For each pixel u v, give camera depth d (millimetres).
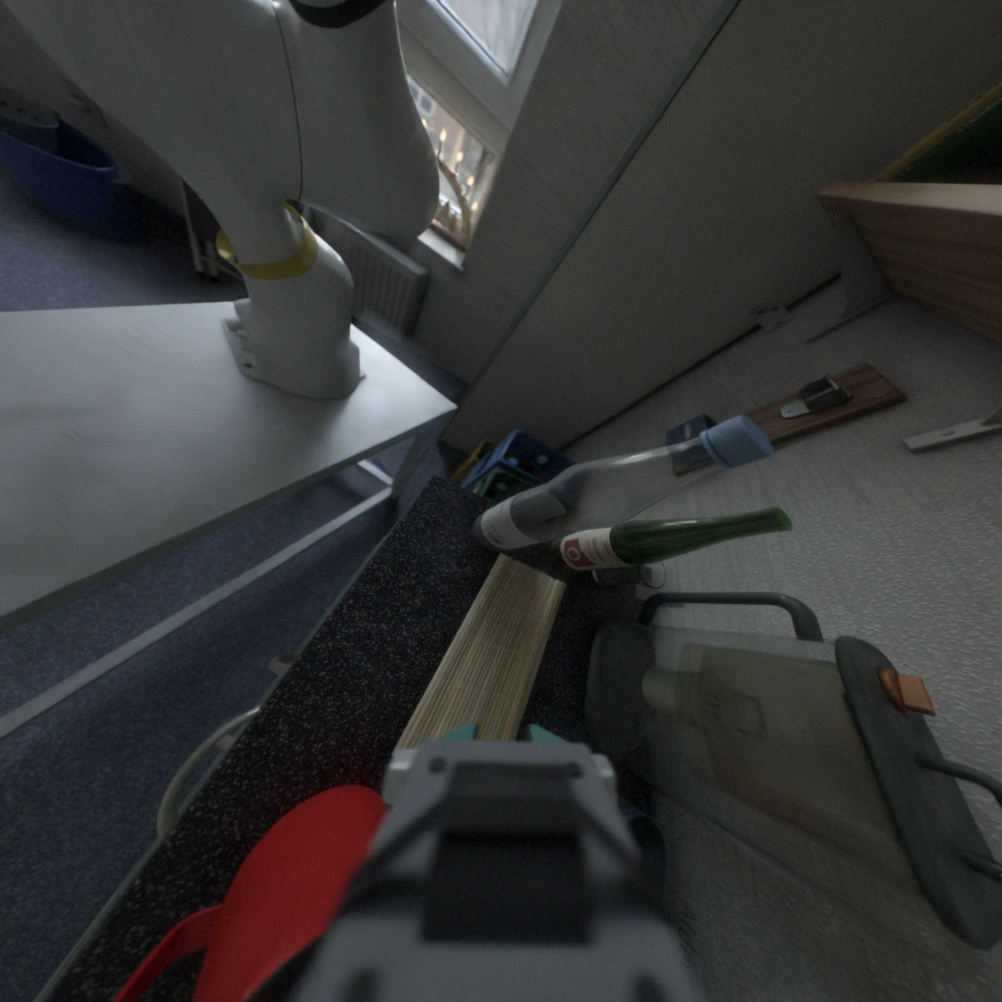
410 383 591
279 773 192
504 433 1301
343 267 328
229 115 190
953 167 364
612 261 651
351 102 196
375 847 64
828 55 395
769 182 504
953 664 236
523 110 774
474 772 72
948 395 345
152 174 1085
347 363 450
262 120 196
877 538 318
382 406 531
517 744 104
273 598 872
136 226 1083
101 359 348
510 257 1084
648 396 974
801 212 527
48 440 297
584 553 340
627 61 680
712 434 148
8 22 824
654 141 490
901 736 174
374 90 194
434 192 270
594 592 414
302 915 124
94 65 165
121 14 153
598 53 678
